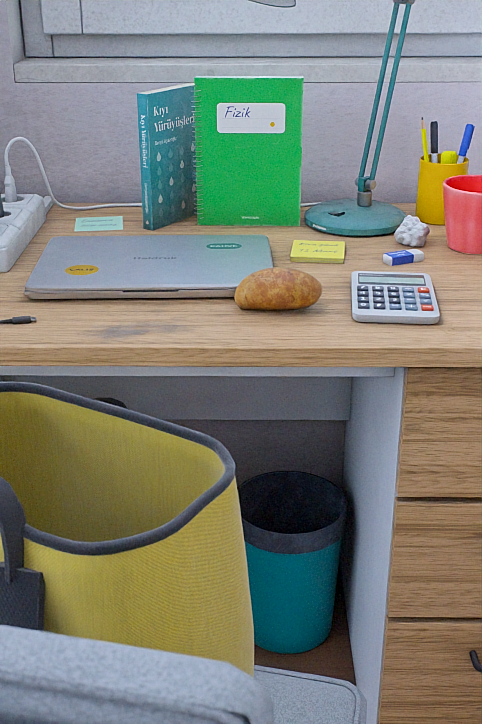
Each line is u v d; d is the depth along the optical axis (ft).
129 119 5.175
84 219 5.006
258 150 4.727
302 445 6.035
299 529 5.750
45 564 1.976
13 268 4.288
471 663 4.182
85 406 2.514
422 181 4.861
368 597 4.710
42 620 1.994
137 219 5.010
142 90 5.108
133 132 5.205
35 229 4.756
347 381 5.508
